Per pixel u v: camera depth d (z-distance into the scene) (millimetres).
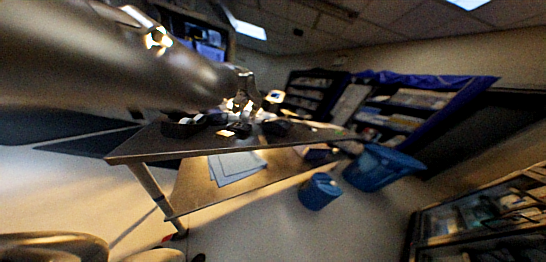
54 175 724
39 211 557
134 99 61
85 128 1220
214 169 673
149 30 209
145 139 264
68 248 211
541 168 647
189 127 311
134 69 53
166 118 410
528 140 1377
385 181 1168
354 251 720
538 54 1255
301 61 3339
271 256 604
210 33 1750
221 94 127
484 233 527
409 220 1085
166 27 1706
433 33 1626
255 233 685
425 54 1781
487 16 1258
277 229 735
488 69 1462
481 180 1652
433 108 1442
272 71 4278
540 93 1301
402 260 695
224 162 754
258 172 745
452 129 1918
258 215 791
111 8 169
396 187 1634
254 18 2278
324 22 1927
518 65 1336
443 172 1902
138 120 1547
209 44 1830
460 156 1914
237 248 602
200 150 276
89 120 1380
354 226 887
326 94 2291
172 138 295
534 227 439
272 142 434
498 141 1549
